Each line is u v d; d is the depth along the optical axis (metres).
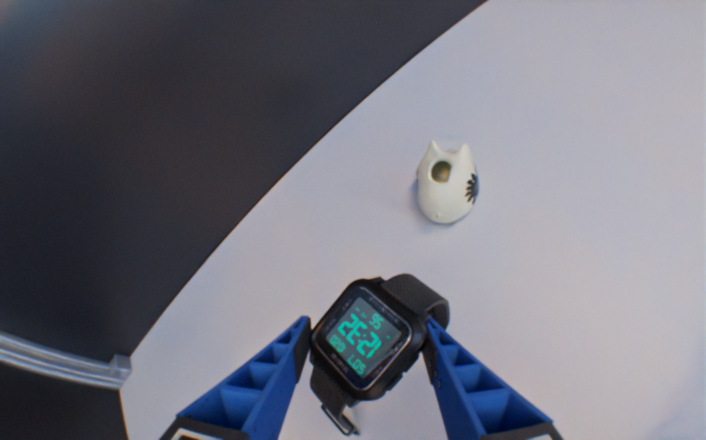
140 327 0.315
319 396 0.127
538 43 0.245
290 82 0.263
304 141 0.315
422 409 0.160
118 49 0.154
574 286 0.148
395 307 0.113
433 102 0.273
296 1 0.214
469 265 0.189
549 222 0.173
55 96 0.138
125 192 0.223
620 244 0.141
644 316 0.115
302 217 0.281
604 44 0.203
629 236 0.139
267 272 0.271
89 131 0.173
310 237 0.265
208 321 0.279
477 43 0.287
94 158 0.188
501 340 0.158
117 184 0.214
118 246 0.245
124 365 0.305
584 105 0.192
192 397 0.244
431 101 0.275
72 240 0.206
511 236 0.183
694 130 0.126
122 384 0.307
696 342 0.086
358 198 0.260
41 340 0.219
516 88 0.234
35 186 0.158
